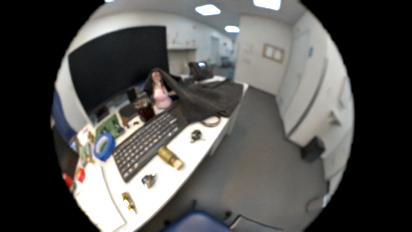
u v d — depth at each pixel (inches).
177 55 29.55
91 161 4.76
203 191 25.99
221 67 220.34
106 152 6.56
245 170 31.73
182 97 12.99
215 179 29.70
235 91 21.74
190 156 8.98
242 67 98.35
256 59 81.42
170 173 7.38
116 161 6.58
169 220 15.63
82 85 4.03
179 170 7.71
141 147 8.49
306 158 25.80
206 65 28.57
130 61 10.44
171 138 10.14
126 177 5.50
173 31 74.79
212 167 33.70
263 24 46.73
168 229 6.38
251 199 21.58
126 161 6.82
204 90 17.68
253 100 78.96
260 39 62.48
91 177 3.27
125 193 4.26
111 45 5.69
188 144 10.14
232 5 36.51
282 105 63.05
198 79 25.40
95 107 7.56
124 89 11.91
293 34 29.31
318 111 19.35
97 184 3.22
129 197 4.42
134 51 10.00
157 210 4.37
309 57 18.05
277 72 73.98
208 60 158.21
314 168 19.67
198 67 24.38
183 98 13.04
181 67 34.50
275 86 84.98
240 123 54.08
